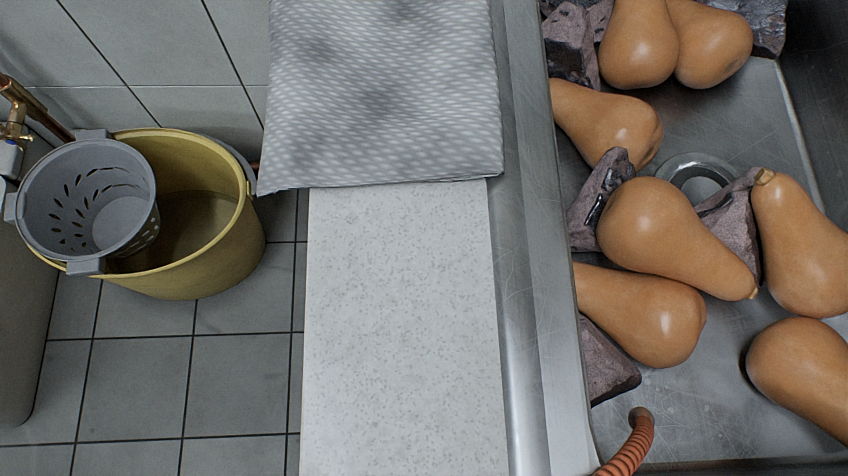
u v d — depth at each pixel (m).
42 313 1.076
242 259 1.064
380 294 0.255
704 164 0.480
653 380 0.417
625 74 0.459
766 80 0.515
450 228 0.267
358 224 0.266
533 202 0.272
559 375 0.244
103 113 1.020
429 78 0.284
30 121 1.035
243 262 1.079
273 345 1.108
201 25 0.813
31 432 1.033
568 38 0.447
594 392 0.373
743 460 0.401
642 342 0.377
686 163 0.480
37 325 1.060
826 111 0.469
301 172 0.267
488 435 0.237
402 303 0.254
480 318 0.253
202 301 1.130
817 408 0.356
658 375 0.419
